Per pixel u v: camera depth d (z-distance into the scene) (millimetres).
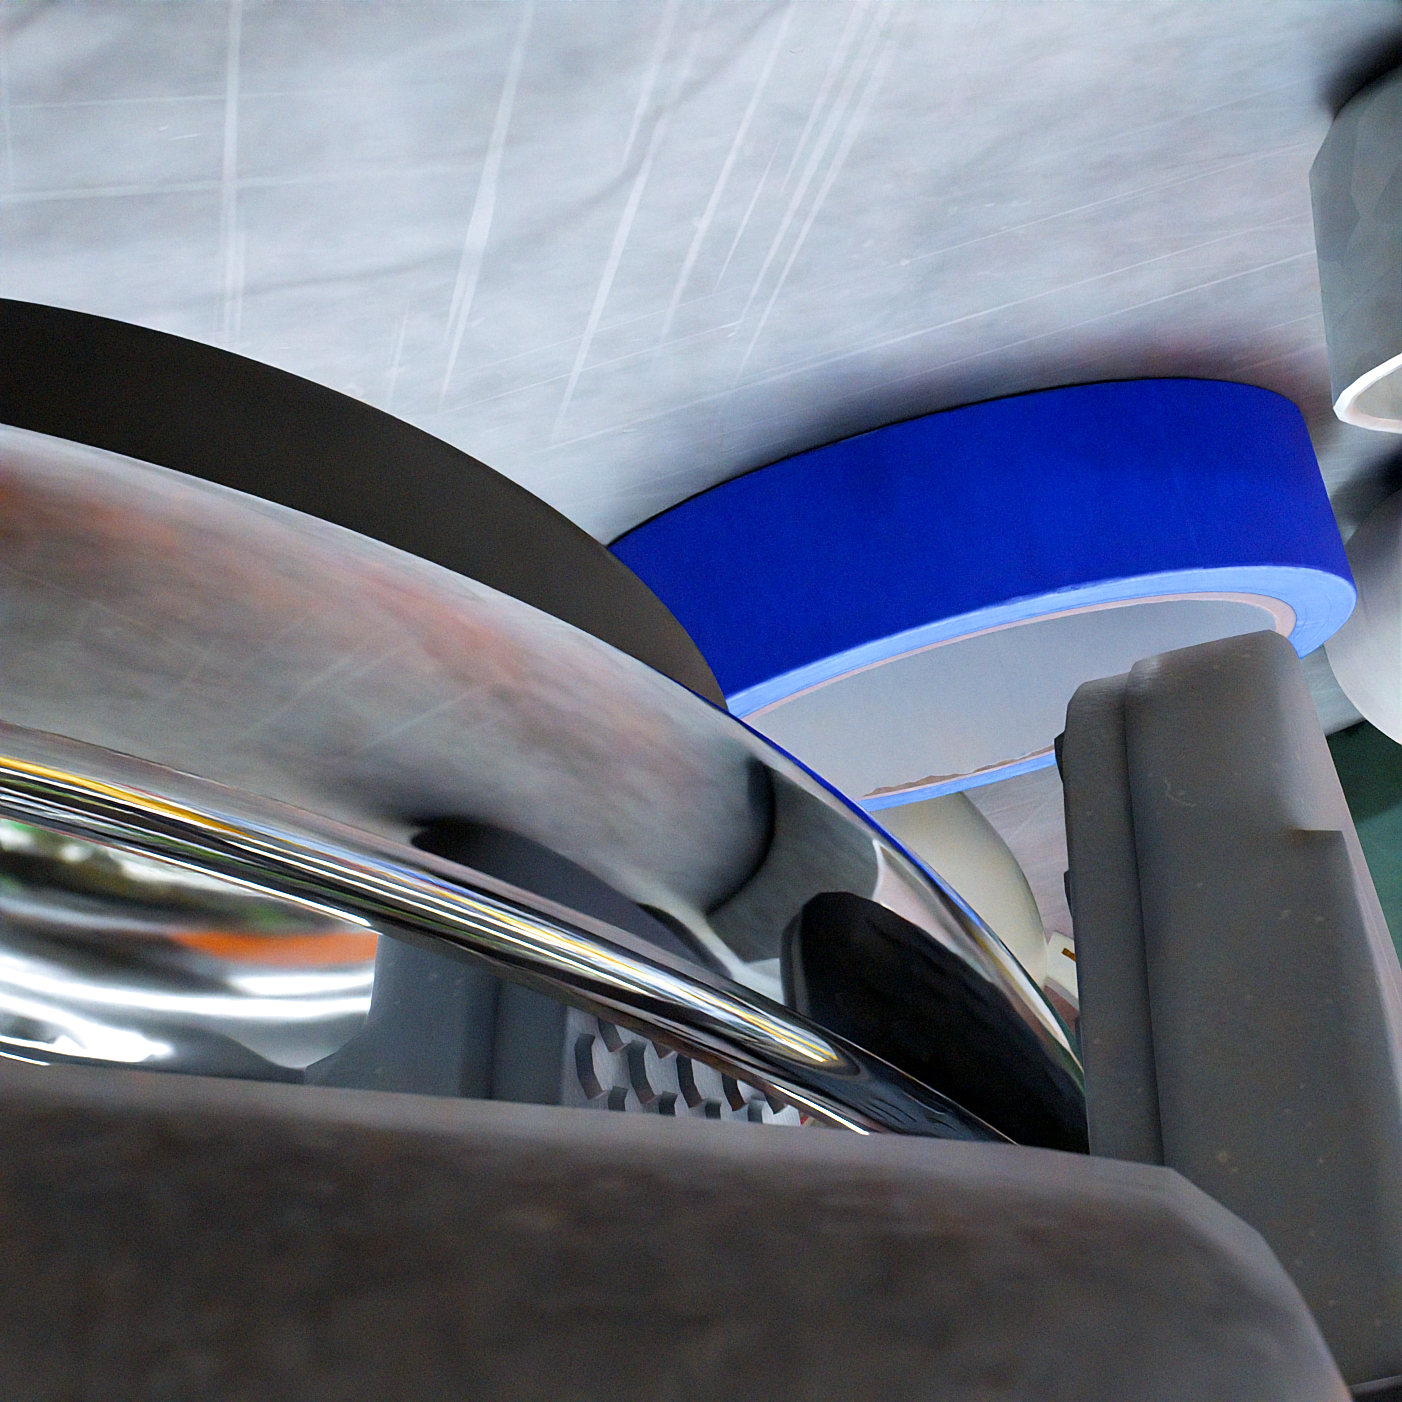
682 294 321
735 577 378
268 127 261
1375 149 309
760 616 376
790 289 328
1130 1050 141
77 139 254
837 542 374
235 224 277
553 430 348
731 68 275
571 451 356
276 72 253
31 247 270
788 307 333
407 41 254
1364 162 310
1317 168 316
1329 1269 130
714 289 322
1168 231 343
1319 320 386
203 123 257
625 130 281
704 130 286
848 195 309
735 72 276
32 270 274
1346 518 480
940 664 458
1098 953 145
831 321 340
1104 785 152
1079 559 375
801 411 365
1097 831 150
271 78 254
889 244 324
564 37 261
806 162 299
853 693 453
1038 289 349
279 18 245
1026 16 282
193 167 264
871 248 324
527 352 324
